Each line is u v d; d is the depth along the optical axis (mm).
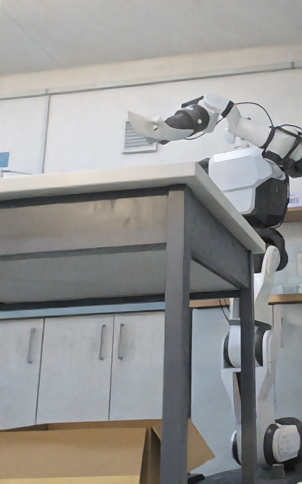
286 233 3377
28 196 1072
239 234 1412
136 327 2701
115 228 1036
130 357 2665
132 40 3628
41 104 3859
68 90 3830
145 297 1586
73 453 1080
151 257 1139
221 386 2573
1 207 1080
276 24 3527
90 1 3247
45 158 3740
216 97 1770
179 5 3313
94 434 1096
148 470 1076
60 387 2671
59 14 3348
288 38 3676
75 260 1138
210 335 2643
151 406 2590
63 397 2656
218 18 3445
